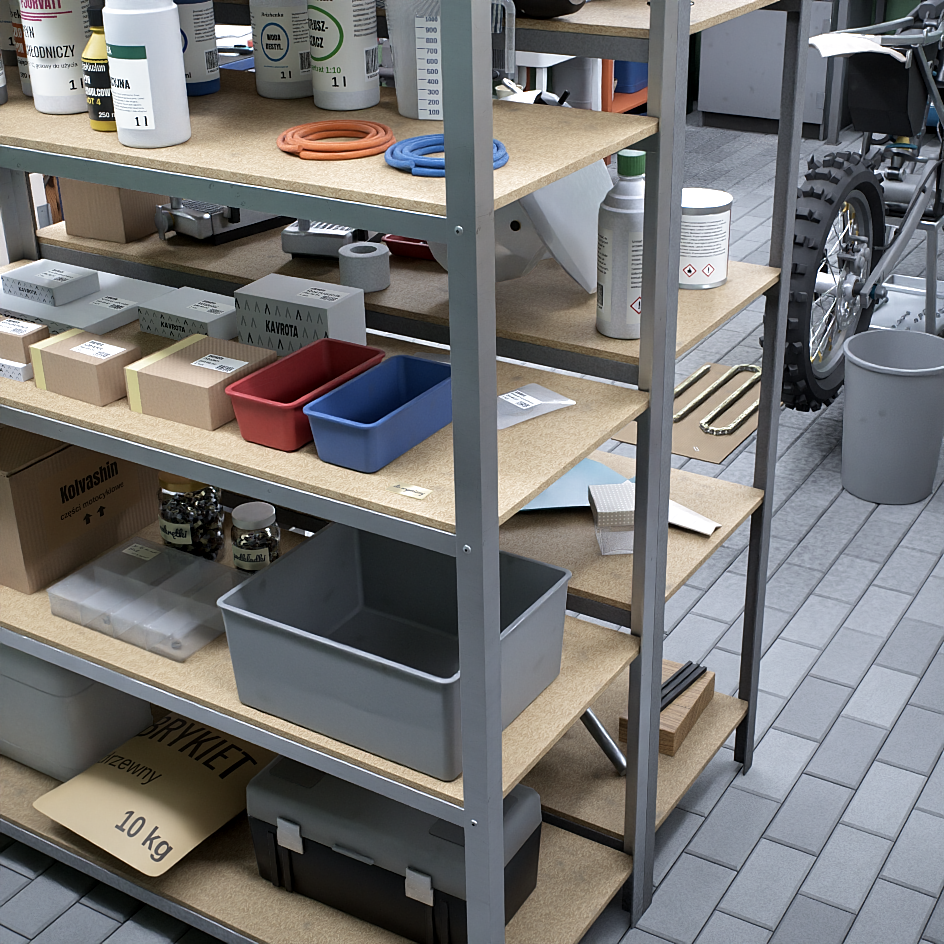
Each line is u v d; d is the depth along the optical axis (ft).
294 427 5.823
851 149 21.724
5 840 8.306
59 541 7.466
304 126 5.614
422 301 7.069
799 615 10.249
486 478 5.169
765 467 7.903
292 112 6.053
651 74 5.789
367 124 5.615
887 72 12.304
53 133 5.809
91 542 7.667
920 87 12.582
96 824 7.472
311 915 7.162
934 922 7.577
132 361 6.421
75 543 7.569
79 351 6.392
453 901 6.692
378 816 6.907
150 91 5.447
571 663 6.727
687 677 8.471
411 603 6.995
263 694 6.367
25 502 7.212
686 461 12.490
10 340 6.593
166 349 6.389
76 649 6.921
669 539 7.480
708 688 8.477
